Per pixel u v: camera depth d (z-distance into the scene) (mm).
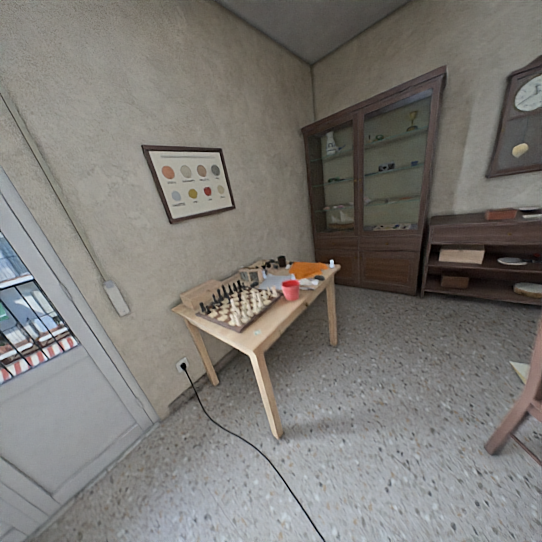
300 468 1025
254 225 1868
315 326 2040
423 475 919
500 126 1564
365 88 2051
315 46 1965
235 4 1386
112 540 915
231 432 1243
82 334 1037
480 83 1604
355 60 2013
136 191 1120
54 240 902
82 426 1094
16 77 774
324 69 2200
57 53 845
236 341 894
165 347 1353
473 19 1509
